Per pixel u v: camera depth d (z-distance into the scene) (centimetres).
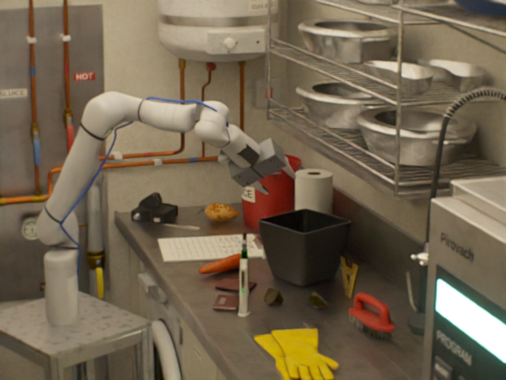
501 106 255.7
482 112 264.4
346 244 318.6
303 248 307.0
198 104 286.3
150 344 331.3
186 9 341.2
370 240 330.6
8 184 370.6
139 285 391.1
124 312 336.9
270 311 296.3
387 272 320.7
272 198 360.6
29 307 339.6
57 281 322.7
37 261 380.2
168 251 342.5
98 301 345.6
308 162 378.9
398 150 239.1
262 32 342.0
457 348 156.3
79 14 364.3
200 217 379.0
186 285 315.1
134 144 381.4
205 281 318.4
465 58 270.0
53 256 322.6
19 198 367.4
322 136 285.4
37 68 364.3
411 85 244.4
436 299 161.6
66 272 322.7
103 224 384.4
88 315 334.1
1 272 377.1
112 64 372.3
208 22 340.0
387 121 278.4
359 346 273.8
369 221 330.3
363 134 262.7
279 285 315.5
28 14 359.0
